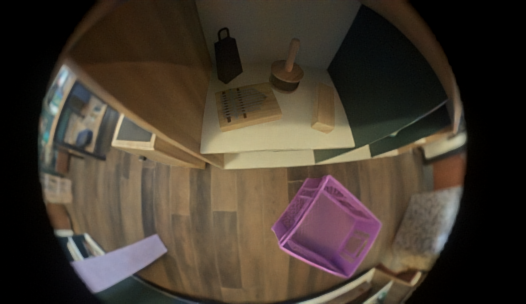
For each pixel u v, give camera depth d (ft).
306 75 1.416
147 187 2.360
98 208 1.977
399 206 2.109
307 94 1.323
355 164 2.547
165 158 1.478
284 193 2.397
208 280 1.793
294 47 0.844
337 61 1.185
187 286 1.668
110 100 0.237
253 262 1.986
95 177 2.287
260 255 2.036
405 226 1.538
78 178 2.129
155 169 2.487
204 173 2.492
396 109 0.547
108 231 1.804
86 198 1.961
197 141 1.079
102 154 2.545
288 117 1.232
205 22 0.828
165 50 0.478
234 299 1.623
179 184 2.416
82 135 1.622
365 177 2.450
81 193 1.957
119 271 0.530
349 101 1.163
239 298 1.640
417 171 2.394
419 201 1.464
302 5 0.639
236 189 2.416
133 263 0.923
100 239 1.575
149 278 1.555
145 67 0.370
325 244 2.053
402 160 2.555
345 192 1.633
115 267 0.520
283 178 2.478
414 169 2.431
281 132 1.187
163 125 0.584
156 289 1.261
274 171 2.516
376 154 2.039
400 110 0.506
